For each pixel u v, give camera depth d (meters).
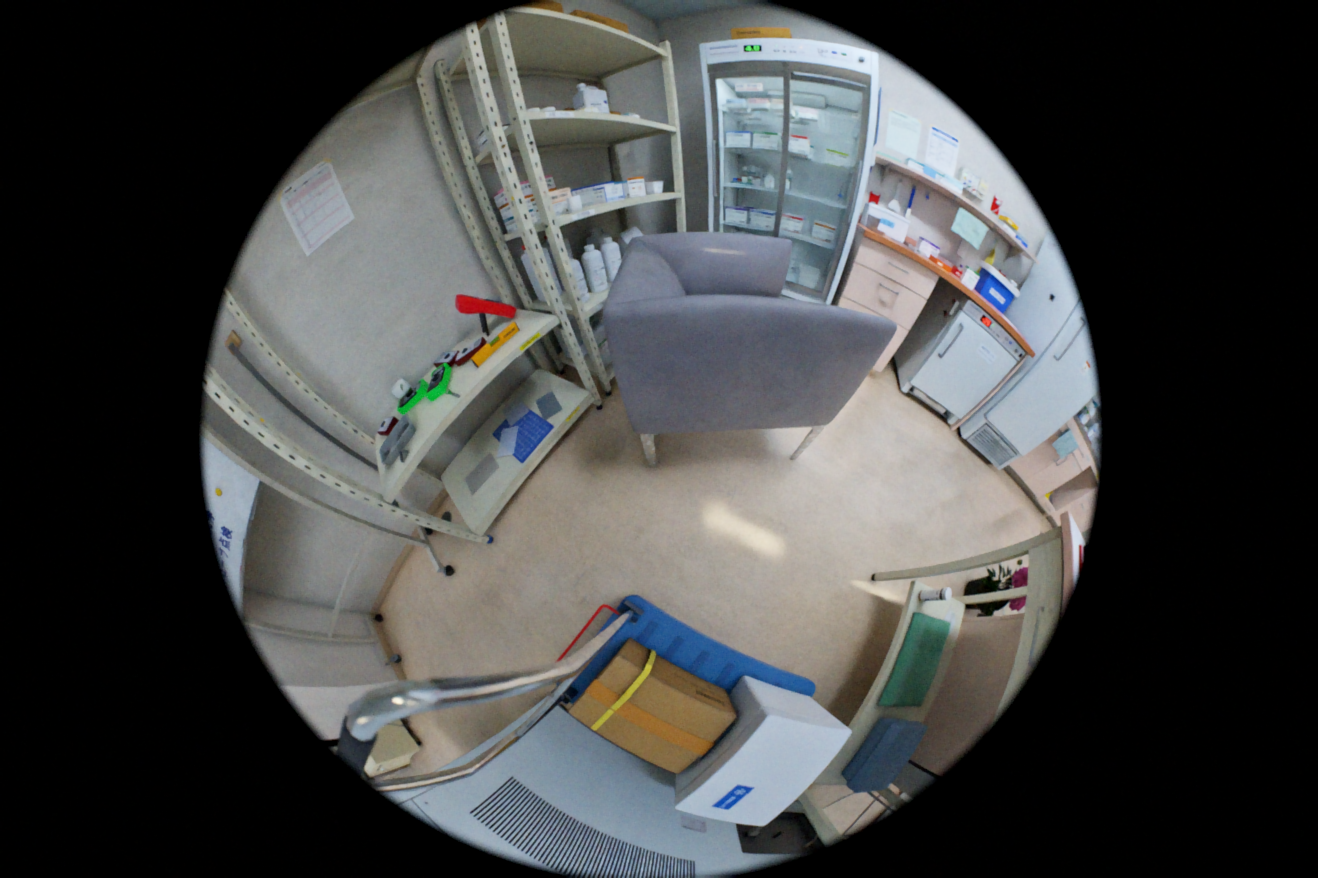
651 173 1.041
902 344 1.075
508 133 0.250
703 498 0.901
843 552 0.687
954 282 0.374
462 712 0.378
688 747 0.232
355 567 0.397
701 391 0.550
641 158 0.901
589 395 1.074
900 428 0.921
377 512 0.632
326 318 0.248
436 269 0.547
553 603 0.723
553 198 0.511
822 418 0.635
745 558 0.755
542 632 0.657
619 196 0.698
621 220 1.147
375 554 0.620
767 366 0.469
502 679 0.106
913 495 0.719
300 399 0.232
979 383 0.514
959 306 0.442
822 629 0.548
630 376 0.514
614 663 0.380
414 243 0.412
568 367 1.423
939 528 0.586
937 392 0.798
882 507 0.738
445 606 0.686
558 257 0.613
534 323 0.713
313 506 0.247
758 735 0.194
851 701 0.325
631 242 0.672
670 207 1.391
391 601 0.650
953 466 0.713
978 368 0.485
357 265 0.269
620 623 0.401
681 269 0.738
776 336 0.402
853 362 0.428
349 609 0.403
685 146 0.935
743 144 0.552
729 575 0.731
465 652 0.572
